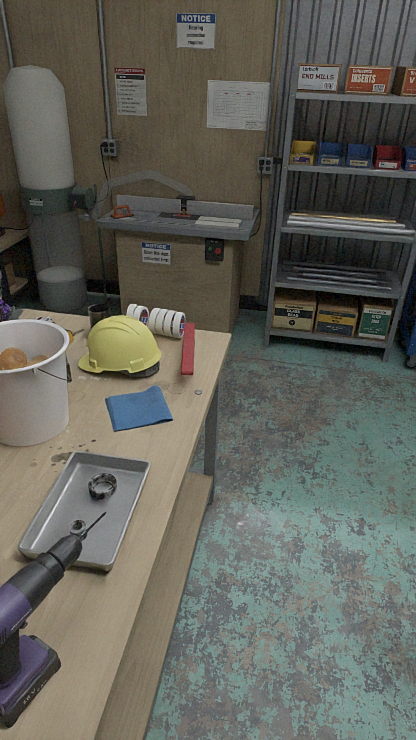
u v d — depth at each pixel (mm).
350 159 2886
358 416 2933
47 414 1282
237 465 2547
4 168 3747
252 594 1932
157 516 1121
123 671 1489
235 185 3476
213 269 3205
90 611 925
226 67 3101
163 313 1801
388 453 2660
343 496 2385
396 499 2379
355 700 1620
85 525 1052
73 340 1804
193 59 3113
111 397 1496
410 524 2251
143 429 1383
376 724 1563
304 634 1803
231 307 3416
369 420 2903
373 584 1985
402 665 1719
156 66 3175
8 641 722
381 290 3264
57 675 828
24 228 3838
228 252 3123
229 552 2094
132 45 3139
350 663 1720
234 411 2939
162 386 1567
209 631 1802
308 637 1794
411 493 2415
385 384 3237
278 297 3508
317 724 1558
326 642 1780
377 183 3376
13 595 710
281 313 3490
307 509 2309
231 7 2930
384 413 2966
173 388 1559
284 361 3449
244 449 2653
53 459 1268
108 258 3979
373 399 3087
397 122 3160
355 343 3460
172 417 1424
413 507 2339
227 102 3205
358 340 3452
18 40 3254
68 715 778
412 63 2981
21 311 1621
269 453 2632
